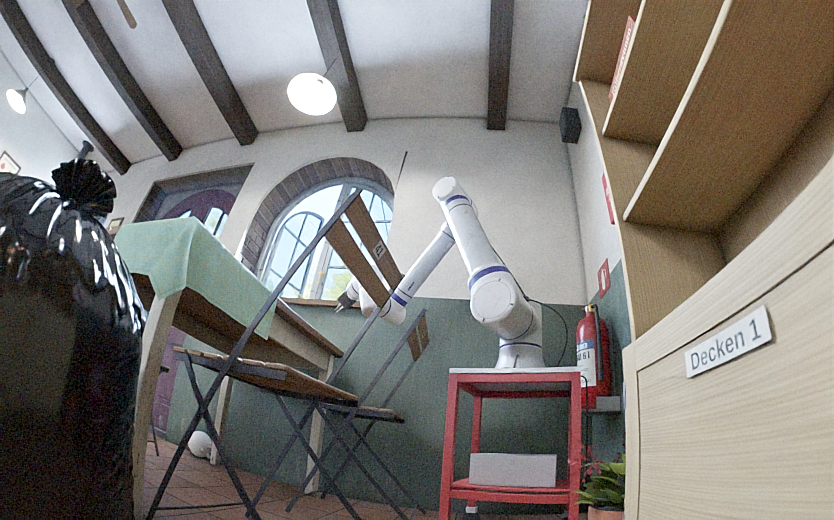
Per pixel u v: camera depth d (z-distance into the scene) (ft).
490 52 6.226
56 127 5.854
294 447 5.178
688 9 1.531
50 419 0.575
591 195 6.127
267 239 8.057
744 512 0.739
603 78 3.167
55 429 0.590
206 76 6.063
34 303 0.561
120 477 0.953
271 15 5.363
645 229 2.365
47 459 0.511
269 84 7.190
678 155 1.729
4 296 0.425
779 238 0.757
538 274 6.527
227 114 7.353
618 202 2.468
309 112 6.113
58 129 5.995
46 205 0.656
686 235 2.349
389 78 7.395
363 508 4.288
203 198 8.841
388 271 3.194
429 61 6.960
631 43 1.926
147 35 4.684
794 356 0.683
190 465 3.849
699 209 2.131
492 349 5.931
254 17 5.301
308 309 6.264
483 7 5.629
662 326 1.538
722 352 1.035
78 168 0.919
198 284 2.233
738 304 0.966
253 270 7.633
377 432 5.341
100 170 1.046
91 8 3.011
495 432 5.345
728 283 1.029
